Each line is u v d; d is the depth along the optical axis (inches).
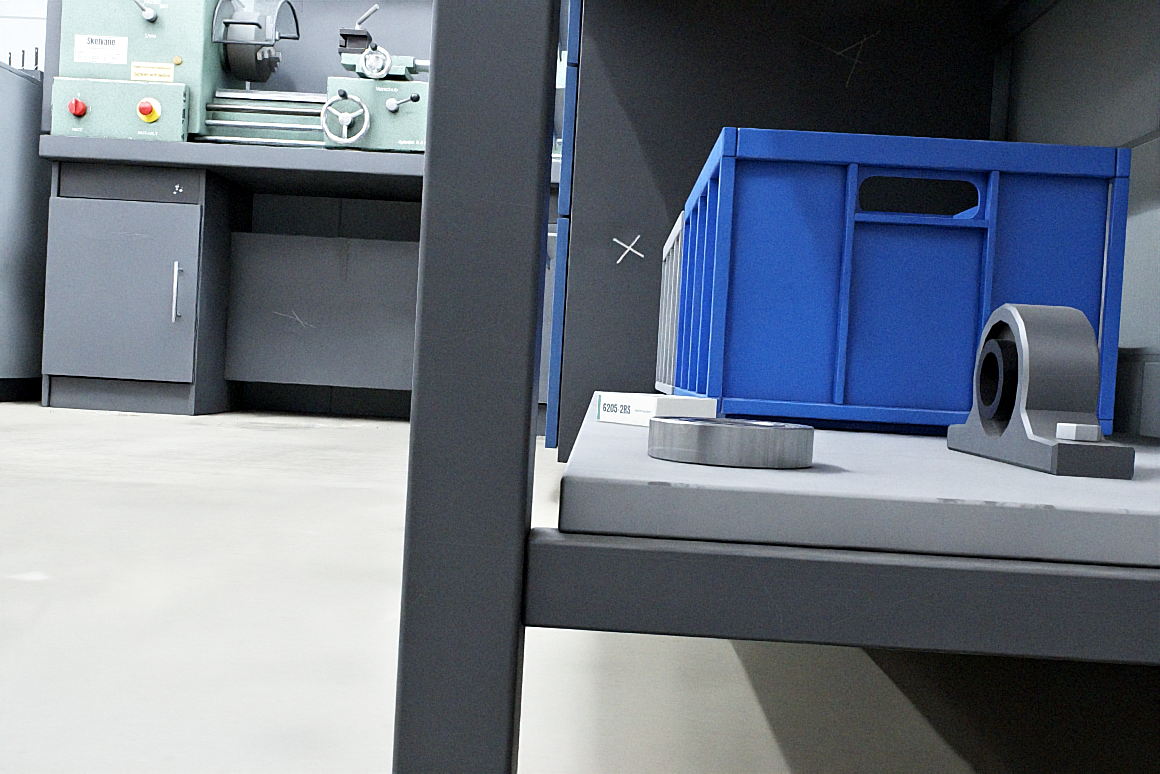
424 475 14.82
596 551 14.99
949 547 15.47
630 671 31.06
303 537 50.03
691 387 41.32
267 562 43.76
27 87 134.64
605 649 33.31
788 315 33.89
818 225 33.81
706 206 41.16
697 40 66.92
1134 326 51.33
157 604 35.76
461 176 14.73
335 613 35.92
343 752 23.53
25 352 137.71
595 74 67.10
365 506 61.22
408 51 143.72
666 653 33.25
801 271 33.86
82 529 48.84
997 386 24.55
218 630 32.96
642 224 67.23
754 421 20.51
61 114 126.73
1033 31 66.14
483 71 14.69
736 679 30.86
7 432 93.78
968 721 28.21
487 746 14.88
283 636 32.69
